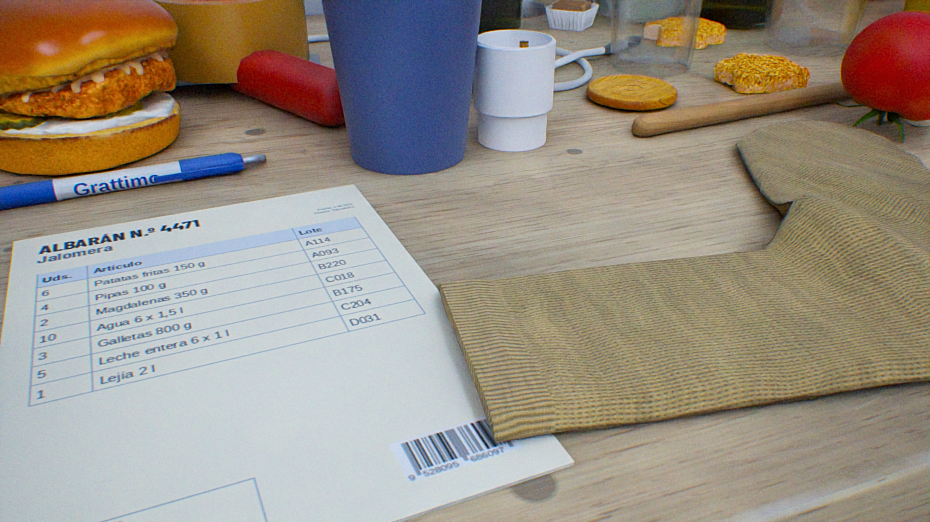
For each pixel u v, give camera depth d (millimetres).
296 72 462
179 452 222
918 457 222
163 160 417
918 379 246
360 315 283
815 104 490
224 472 215
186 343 268
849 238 293
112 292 298
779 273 294
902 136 434
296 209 361
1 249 330
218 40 486
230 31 485
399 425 232
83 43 371
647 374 241
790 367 243
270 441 226
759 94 516
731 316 268
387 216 357
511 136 423
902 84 416
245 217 354
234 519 200
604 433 230
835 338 257
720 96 513
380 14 353
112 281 305
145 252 325
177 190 383
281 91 467
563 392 233
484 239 337
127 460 219
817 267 292
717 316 268
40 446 224
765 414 237
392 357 261
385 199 374
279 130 458
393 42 359
